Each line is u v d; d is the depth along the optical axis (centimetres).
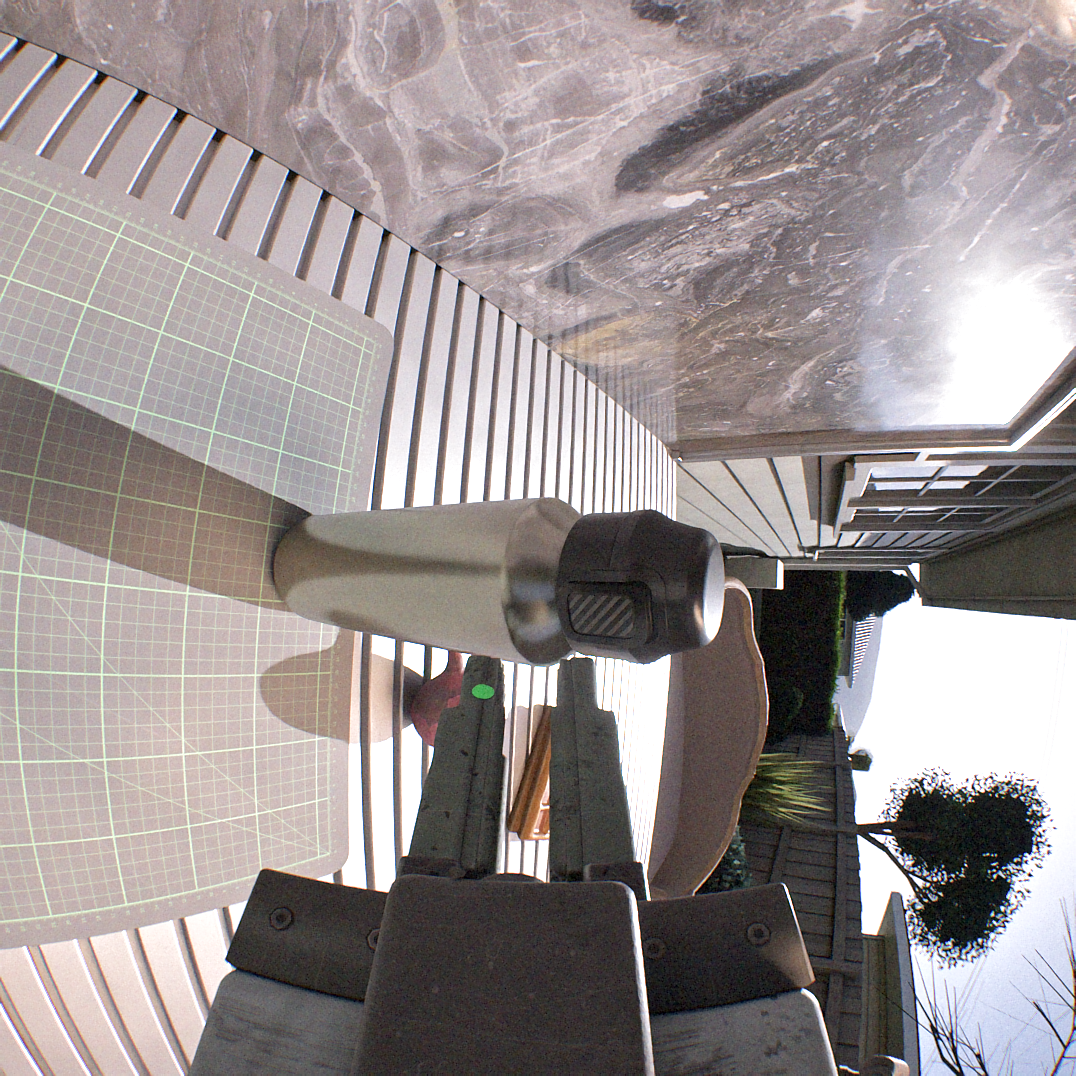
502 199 31.8
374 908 6.1
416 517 21.6
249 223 24.8
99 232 16.5
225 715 24.8
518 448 52.0
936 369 47.0
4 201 11.1
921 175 21.0
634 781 83.0
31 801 13.8
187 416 23.1
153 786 20.2
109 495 19.4
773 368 56.5
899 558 417.0
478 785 9.7
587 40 17.4
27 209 12.4
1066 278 23.2
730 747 191.1
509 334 50.5
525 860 52.5
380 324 35.2
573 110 22.8
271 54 16.3
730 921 5.9
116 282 18.1
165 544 22.2
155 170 18.4
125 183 17.0
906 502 169.2
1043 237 20.6
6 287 12.7
